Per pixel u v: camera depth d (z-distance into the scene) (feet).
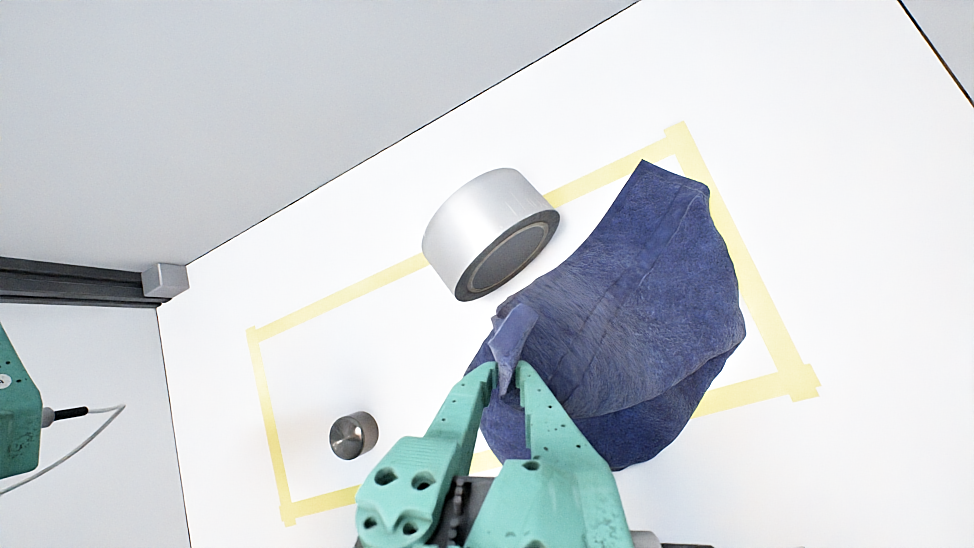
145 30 0.789
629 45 1.137
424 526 0.268
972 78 0.840
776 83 0.995
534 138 1.214
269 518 1.441
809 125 0.961
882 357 0.871
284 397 1.470
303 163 1.342
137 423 1.560
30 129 0.908
